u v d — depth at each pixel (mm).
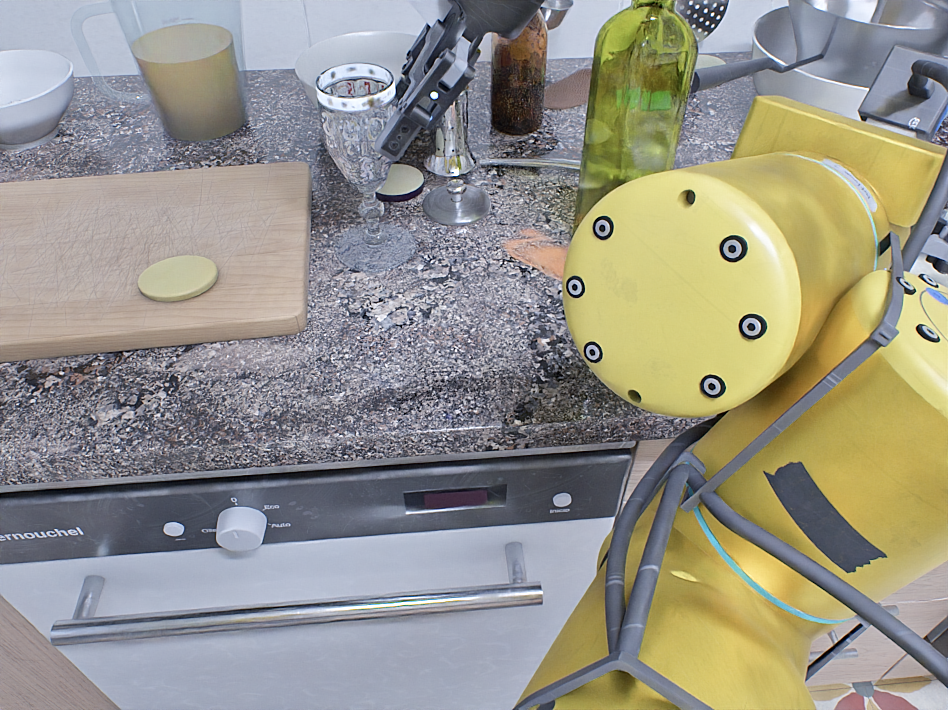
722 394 266
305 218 663
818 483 267
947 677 239
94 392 541
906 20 788
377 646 841
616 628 237
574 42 952
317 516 625
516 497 631
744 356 258
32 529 601
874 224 326
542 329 589
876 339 238
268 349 573
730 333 258
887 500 254
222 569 683
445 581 740
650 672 220
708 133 816
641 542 322
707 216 253
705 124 831
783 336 251
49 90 747
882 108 423
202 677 861
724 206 250
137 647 788
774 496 281
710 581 294
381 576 720
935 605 929
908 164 332
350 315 602
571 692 232
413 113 512
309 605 646
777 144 367
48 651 803
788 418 268
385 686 933
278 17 897
